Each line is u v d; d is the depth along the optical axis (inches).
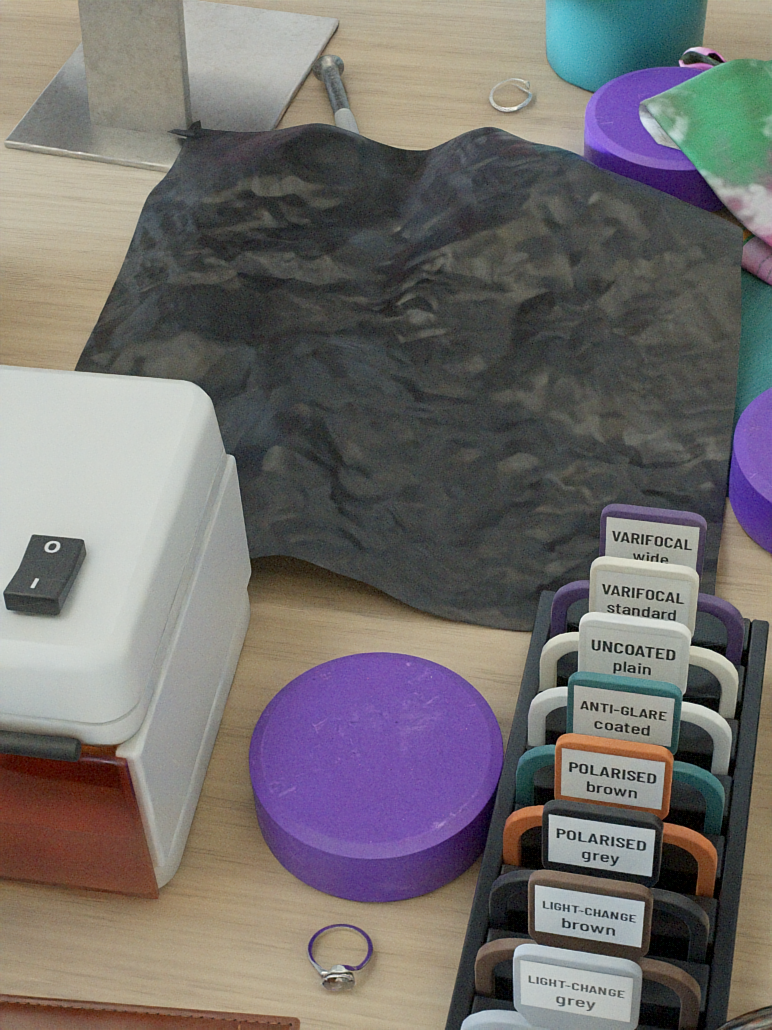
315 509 25.82
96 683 19.59
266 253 30.64
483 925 20.66
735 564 25.84
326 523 25.67
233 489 23.46
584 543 26.08
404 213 31.59
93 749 23.05
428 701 22.99
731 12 35.85
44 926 22.26
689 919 19.75
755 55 34.76
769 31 35.32
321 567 26.14
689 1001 19.31
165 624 20.91
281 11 36.32
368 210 31.77
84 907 22.42
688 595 21.19
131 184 32.75
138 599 20.06
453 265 29.91
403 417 27.87
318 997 21.43
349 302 29.96
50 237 31.78
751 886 22.21
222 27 35.98
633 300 28.82
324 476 26.54
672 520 21.62
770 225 29.83
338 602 25.67
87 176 32.98
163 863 21.75
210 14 36.34
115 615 19.84
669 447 27.30
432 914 22.14
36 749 19.86
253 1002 21.42
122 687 19.78
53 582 19.83
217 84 34.58
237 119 33.74
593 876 19.59
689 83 31.26
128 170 33.05
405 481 27.03
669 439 27.36
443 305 29.54
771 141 30.75
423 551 25.97
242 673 24.86
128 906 22.40
